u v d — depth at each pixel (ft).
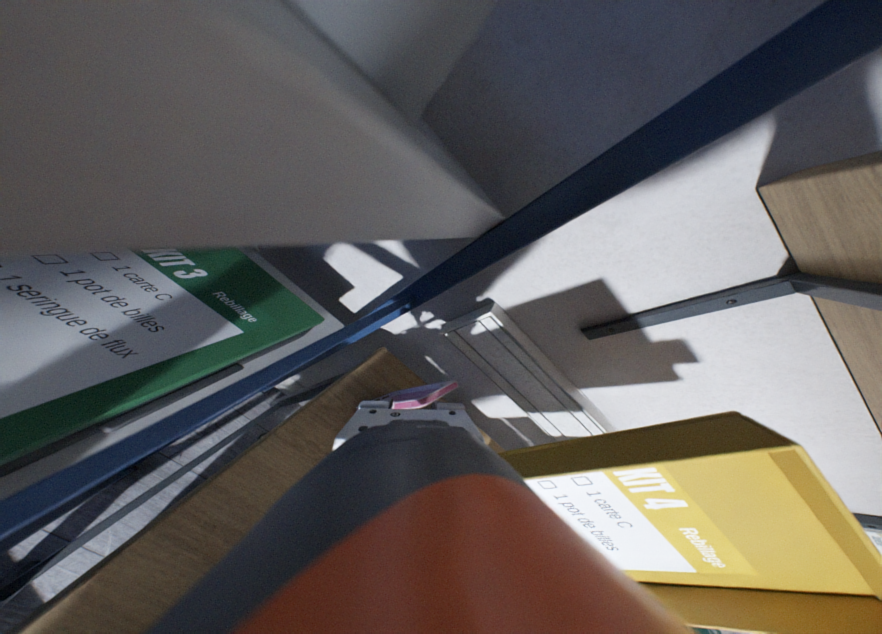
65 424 0.407
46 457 0.495
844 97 0.416
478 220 0.370
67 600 0.385
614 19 0.456
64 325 0.468
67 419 0.411
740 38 0.419
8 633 0.364
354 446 0.231
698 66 0.453
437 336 1.273
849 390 0.694
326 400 0.869
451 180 0.164
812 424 0.798
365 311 1.383
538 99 0.563
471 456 0.205
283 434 0.718
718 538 0.419
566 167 0.622
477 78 0.581
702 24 0.424
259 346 0.700
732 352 0.752
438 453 0.196
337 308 1.479
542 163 0.636
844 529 0.309
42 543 1.495
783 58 0.290
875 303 0.437
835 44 0.273
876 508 0.906
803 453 0.264
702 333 0.751
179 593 0.455
